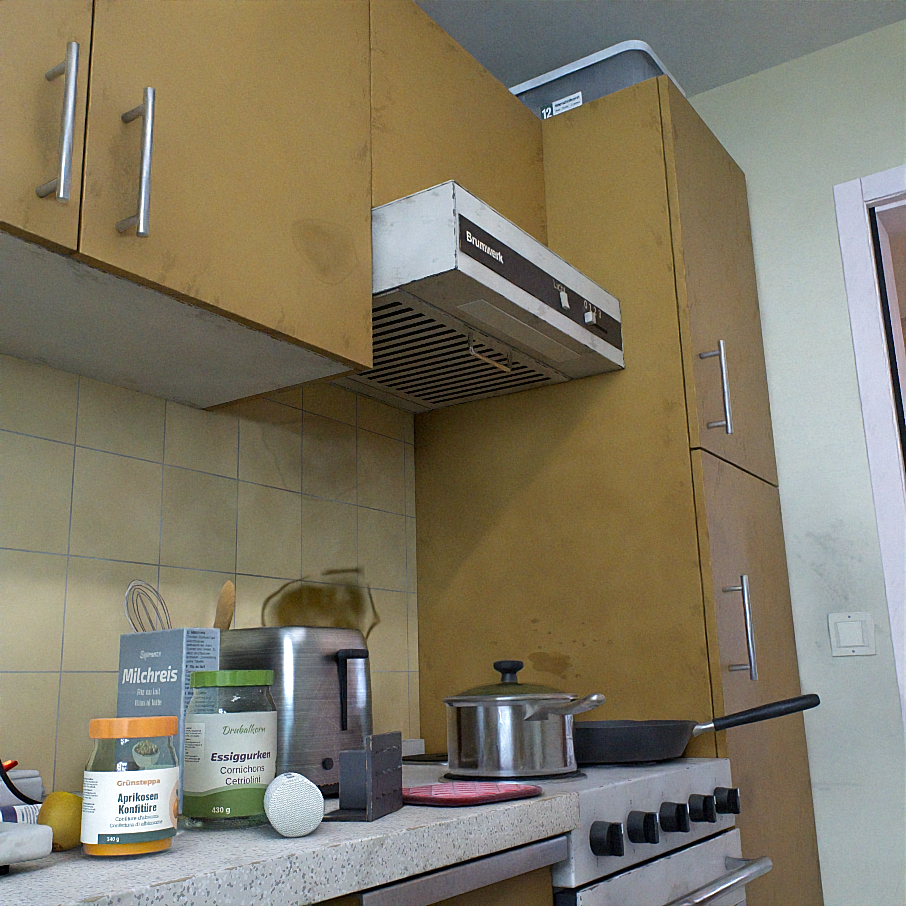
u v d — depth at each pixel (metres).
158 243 1.078
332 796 1.120
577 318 1.625
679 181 1.797
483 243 1.397
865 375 2.042
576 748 1.286
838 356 2.087
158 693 1.039
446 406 1.972
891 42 2.145
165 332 1.209
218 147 1.181
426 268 1.355
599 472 1.763
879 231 2.125
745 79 2.324
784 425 2.125
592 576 1.734
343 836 0.802
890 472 1.980
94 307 1.126
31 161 0.958
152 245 1.070
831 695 1.974
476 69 1.772
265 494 1.627
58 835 0.758
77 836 0.766
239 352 1.287
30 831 0.672
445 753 1.735
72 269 1.026
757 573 1.822
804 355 2.128
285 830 0.799
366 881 0.781
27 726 1.217
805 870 1.785
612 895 1.136
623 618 1.687
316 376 1.394
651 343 1.751
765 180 2.251
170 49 1.139
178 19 1.158
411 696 1.870
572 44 2.190
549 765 1.226
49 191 0.950
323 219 1.330
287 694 1.088
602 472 1.759
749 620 1.608
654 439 1.714
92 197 1.013
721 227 1.980
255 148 1.237
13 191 0.936
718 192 2.001
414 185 1.536
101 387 1.388
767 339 2.181
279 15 1.319
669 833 1.308
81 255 0.996
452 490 1.935
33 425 1.289
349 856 0.769
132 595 1.345
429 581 1.927
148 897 0.613
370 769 0.896
